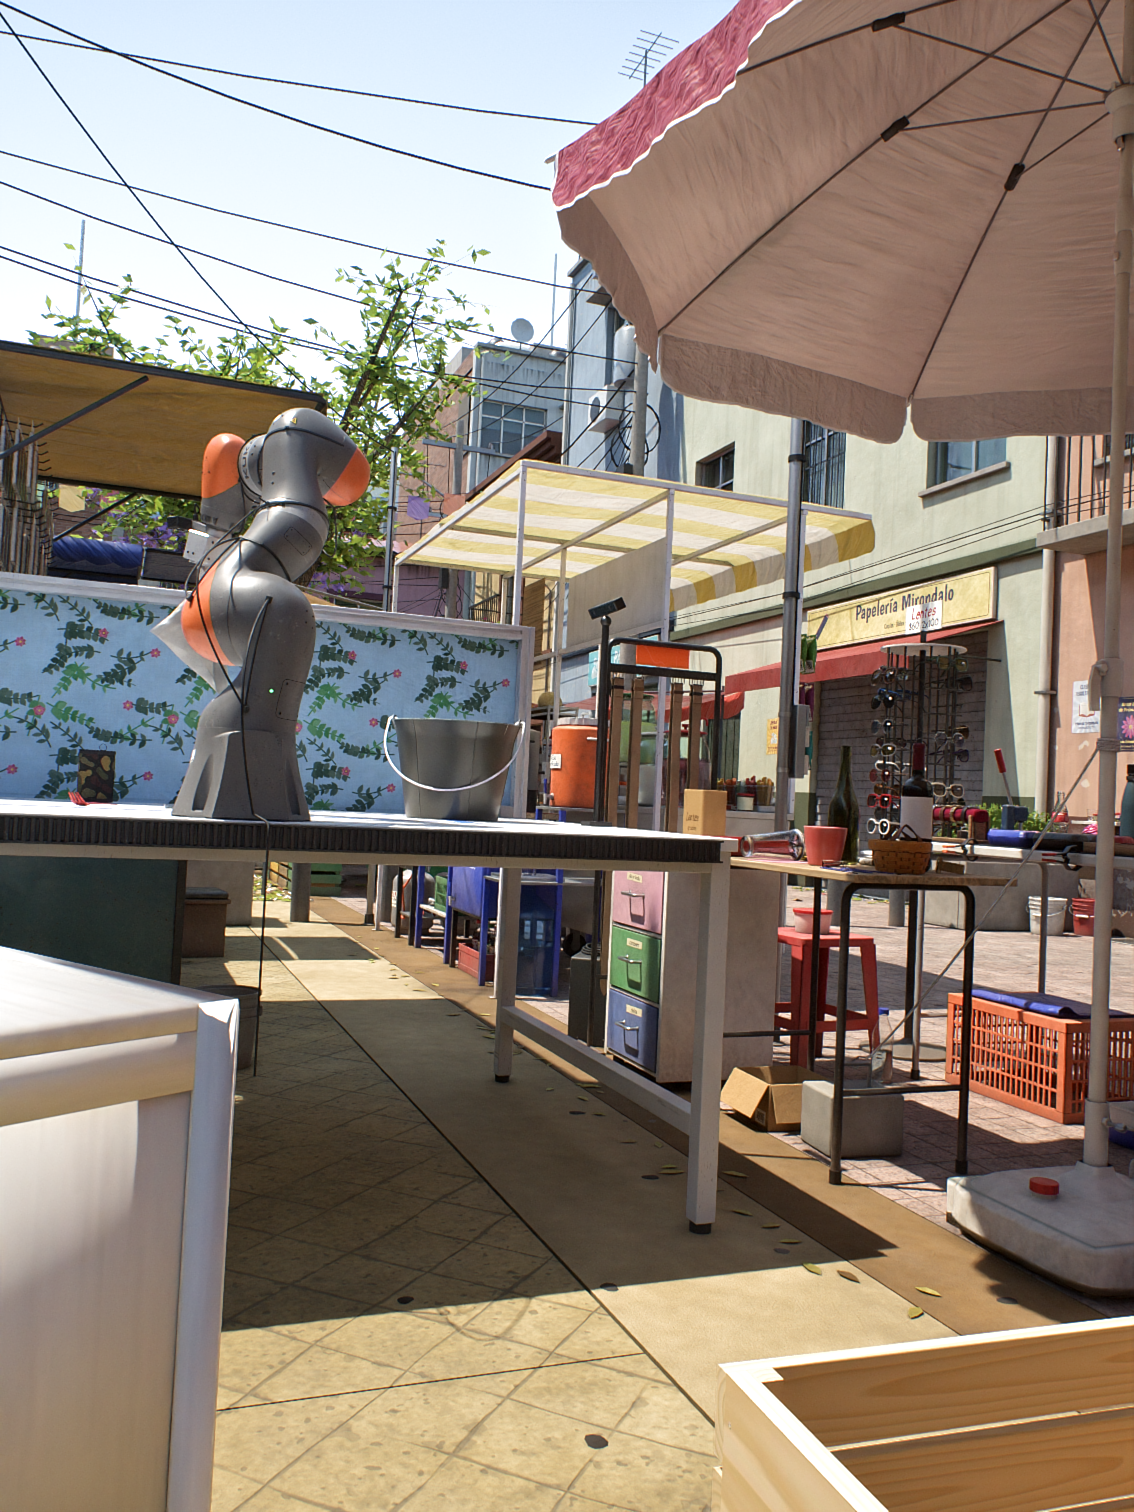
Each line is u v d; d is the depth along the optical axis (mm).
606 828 2735
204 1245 957
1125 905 8986
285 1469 1445
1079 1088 3681
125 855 1935
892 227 2961
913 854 2700
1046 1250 2144
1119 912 9035
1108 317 3162
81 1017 871
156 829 1918
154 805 2872
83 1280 877
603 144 2131
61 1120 861
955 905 8988
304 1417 1567
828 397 3356
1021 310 3202
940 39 2355
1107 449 9485
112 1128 894
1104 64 2614
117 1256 899
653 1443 1544
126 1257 905
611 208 2503
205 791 2050
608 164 2105
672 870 2298
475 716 3503
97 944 3325
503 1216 2354
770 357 3251
